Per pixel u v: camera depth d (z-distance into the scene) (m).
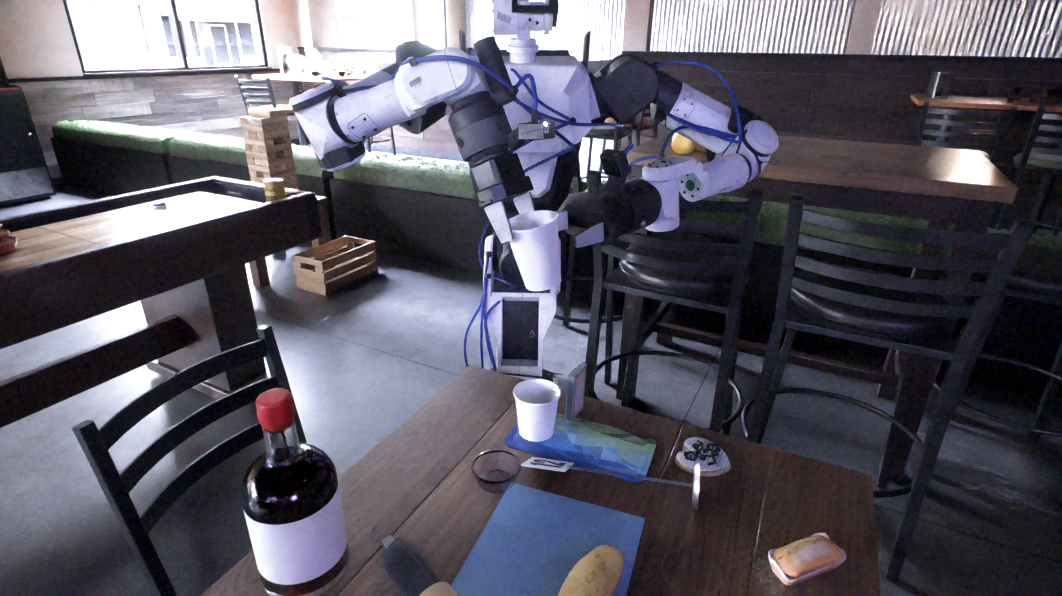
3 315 1.573
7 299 1.573
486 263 1.306
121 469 2.030
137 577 1.622
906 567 1.674
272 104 5.722
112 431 0.932
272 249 2.302
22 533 1.762
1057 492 1.961
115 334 2.963
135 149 5.107
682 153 1.950
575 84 1.093
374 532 0.812
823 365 2.277
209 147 4.625
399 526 0.823
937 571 1.662
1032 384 2.471
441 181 3.651
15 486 1.948
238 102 7.421
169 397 1.051
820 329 1.519
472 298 3.418
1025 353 2.444
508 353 1.355
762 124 1.161
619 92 1.128
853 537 0.810
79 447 2.138
